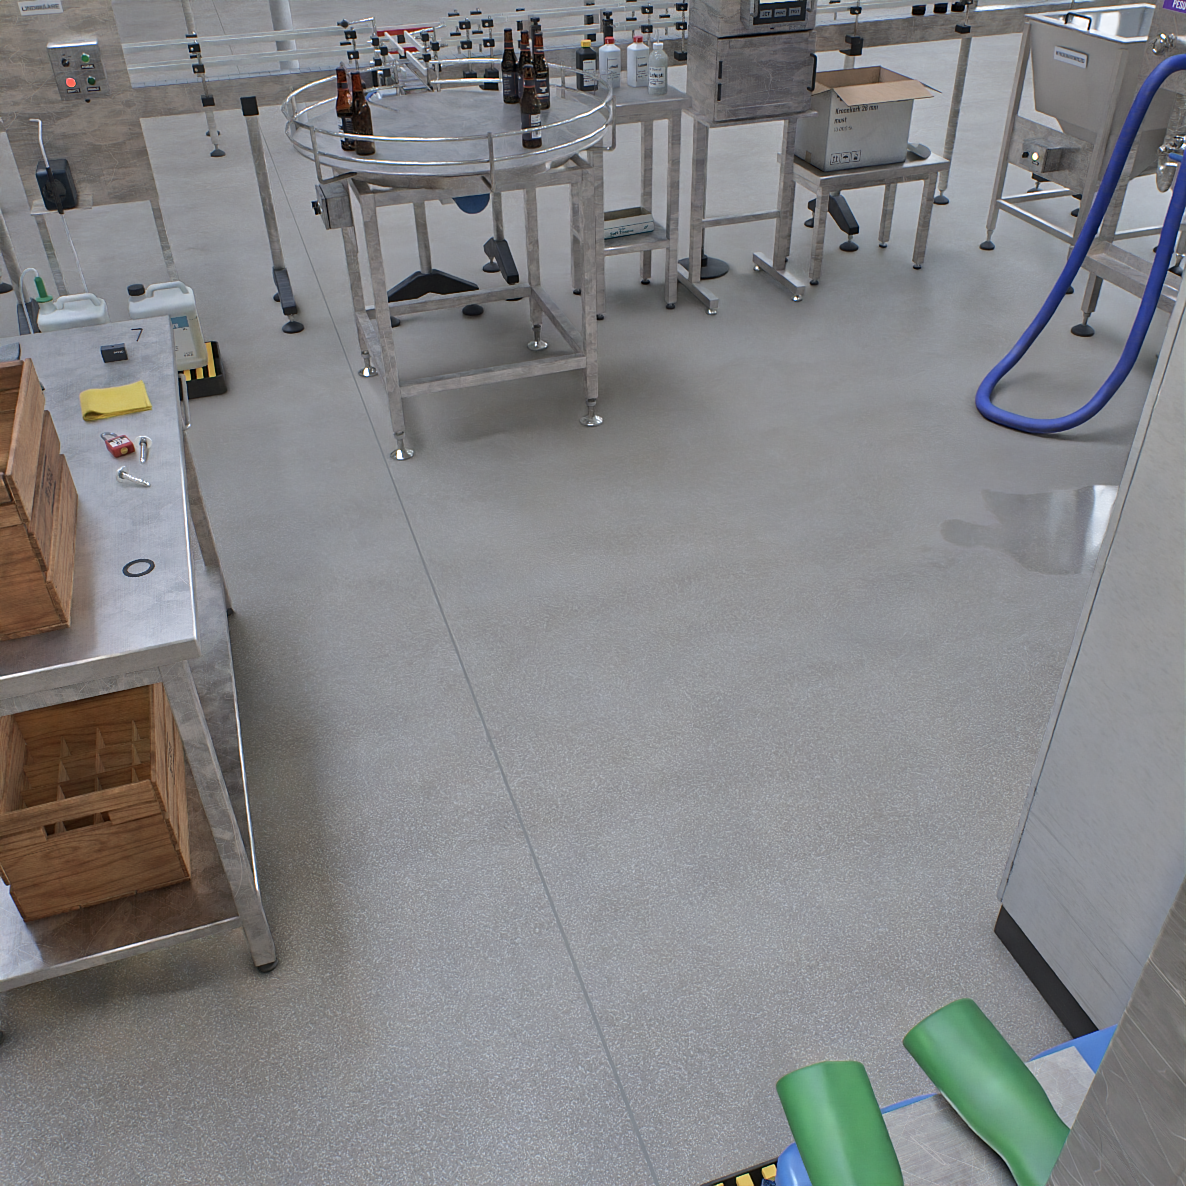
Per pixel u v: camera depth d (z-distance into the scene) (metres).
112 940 2.049
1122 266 4.185
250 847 2.218
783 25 4.121
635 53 4.336
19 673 1.620
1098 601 1.726
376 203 3.309
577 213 4.723
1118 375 3.699
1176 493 1.531
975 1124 1.082
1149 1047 0.560
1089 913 1.910
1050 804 1.952
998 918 2.210
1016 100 4.892
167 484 2.039
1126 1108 0.588
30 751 2.331
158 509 1.971
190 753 1.834
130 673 1.724
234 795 2.331
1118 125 4.529
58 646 1.668
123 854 2.065
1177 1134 0.553
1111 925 1.859
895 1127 1.105
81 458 2.122
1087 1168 0.634
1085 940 1.936
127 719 2.363
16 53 3.748
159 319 2.650
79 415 2.264
